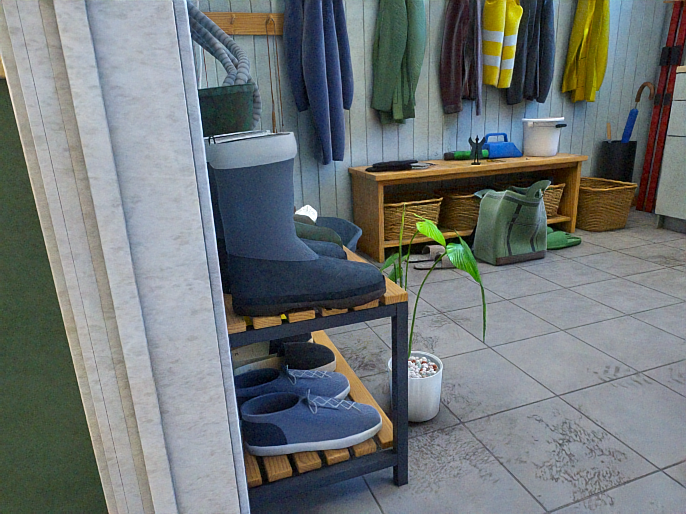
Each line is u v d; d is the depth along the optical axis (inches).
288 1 87.22
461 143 111.68
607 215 111.03
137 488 24.78
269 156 28.40
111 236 20.67
